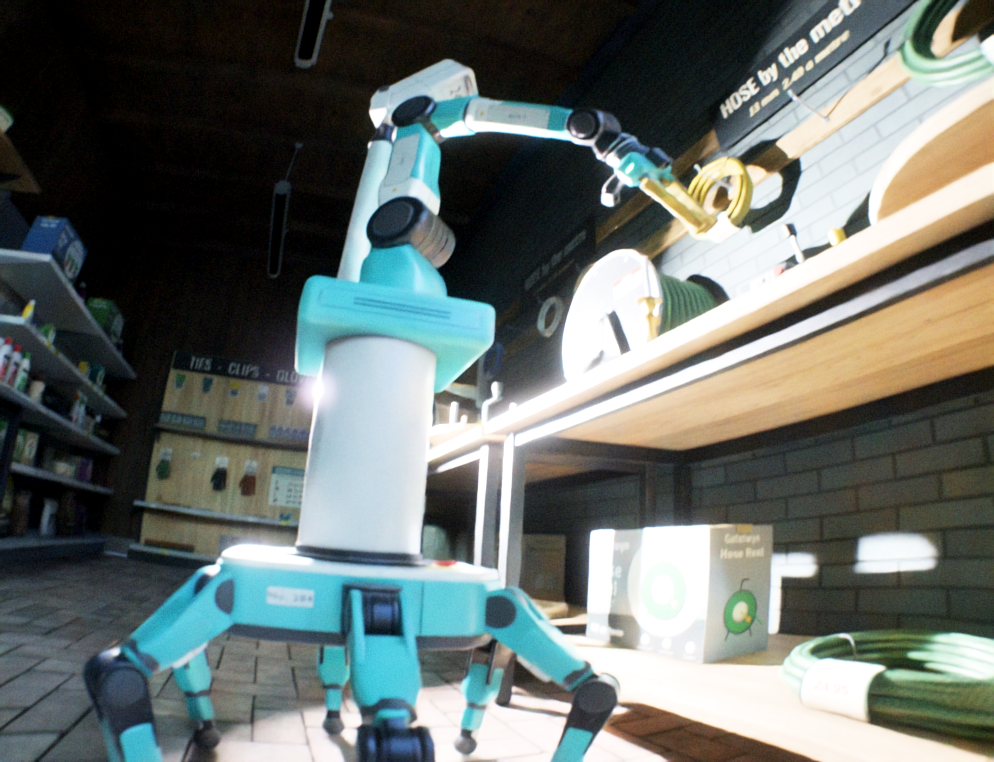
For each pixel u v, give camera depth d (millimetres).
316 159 3548
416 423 758
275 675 1238
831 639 703
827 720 482
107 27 2186
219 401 4362
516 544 1297
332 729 846
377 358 750
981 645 569
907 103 962
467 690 881
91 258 3490
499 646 910
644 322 996
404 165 940
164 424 3974
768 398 1005
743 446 1338
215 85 2720
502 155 3493
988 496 746
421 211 853
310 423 4601
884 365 778
